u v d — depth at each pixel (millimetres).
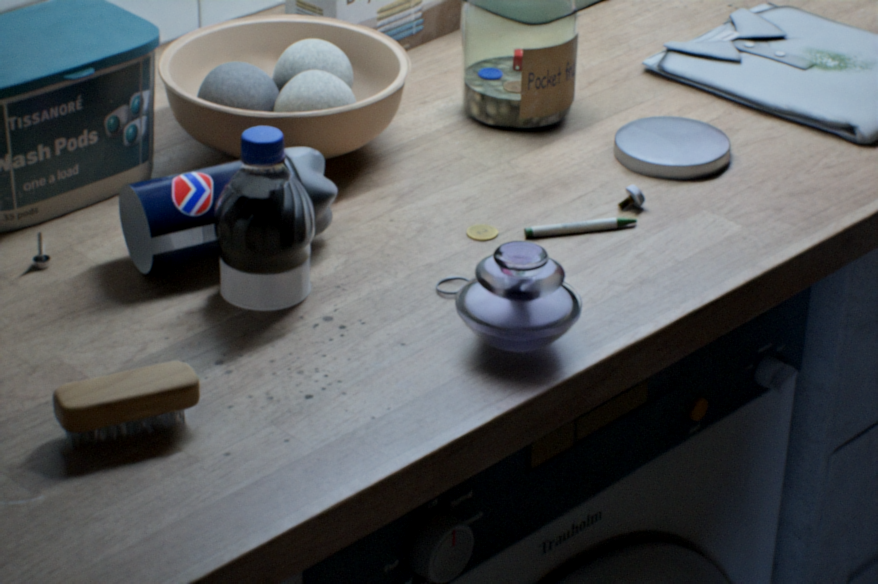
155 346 1489
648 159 1739
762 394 1816
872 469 1964
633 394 1661
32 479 1343
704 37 1997
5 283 1563
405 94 1876
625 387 1520
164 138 1786
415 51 1961
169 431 1395
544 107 1801
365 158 1761
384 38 1806
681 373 1705
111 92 1641
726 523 1865
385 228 1653
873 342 1871
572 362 1483
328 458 1371
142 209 1602
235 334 1506
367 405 1428
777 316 1783
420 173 1739
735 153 1785
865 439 1930
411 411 1423
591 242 1640
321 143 1689
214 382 1449
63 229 1639
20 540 1287
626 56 1962
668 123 1800
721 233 1658
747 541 1906
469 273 1592
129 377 1388
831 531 1949
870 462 1956
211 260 1601
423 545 1512
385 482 1354
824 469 1897
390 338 1506
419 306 1547
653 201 1703
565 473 1634
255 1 2026
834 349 1831
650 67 1921
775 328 1788
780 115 1854
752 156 1781
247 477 1351
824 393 1857
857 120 1809
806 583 1956
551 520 1645
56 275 1575
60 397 1366
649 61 1930
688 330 1554
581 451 1639
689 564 1765
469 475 1419
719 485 1831
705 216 1682
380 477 1354
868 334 1858
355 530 1350
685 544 1834
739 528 1886
